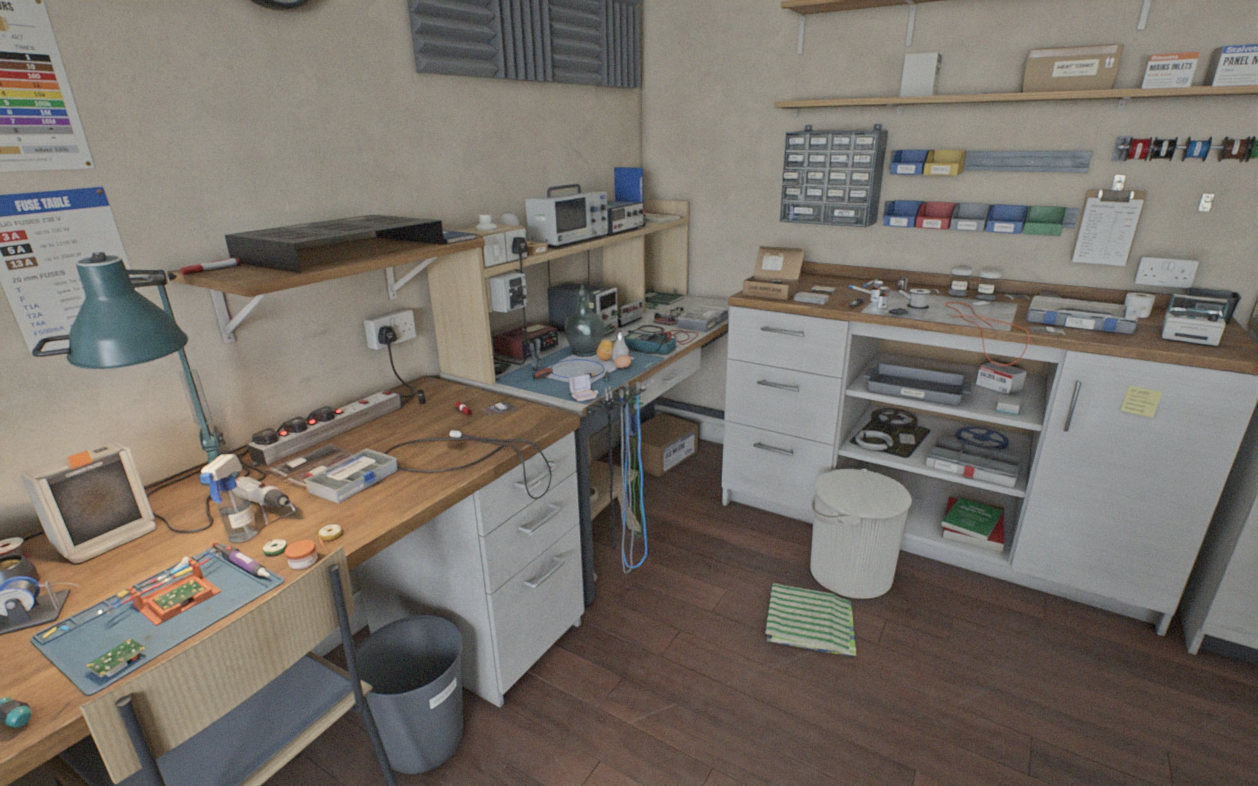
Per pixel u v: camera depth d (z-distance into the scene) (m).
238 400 1.625
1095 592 2.046
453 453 1.602
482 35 2.015
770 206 2.738
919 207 2.343
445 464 1.550
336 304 1.805
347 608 1.203
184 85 1.397
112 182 1.323
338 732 1.726
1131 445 1.860
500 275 1.964
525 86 2.261
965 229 2.229
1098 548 1.998
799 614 2.077
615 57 2.615
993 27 2.143
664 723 1.736
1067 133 2.134
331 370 1.831
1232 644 1.904
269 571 1.169
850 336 2.206
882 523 2.059
